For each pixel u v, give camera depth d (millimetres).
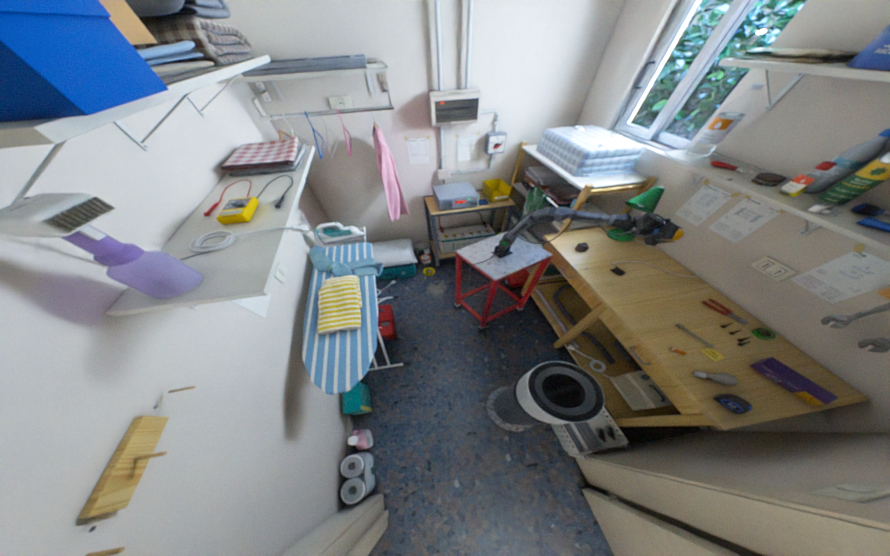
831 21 768
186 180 791
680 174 1270
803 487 587
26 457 372
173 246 657
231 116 1129
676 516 806
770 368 920
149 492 504
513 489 1338
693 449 1108
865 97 746
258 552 712
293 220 1501
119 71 309
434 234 2167
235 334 831
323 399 1311
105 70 293
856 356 879
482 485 1355
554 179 1852
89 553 393
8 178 424
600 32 1416
